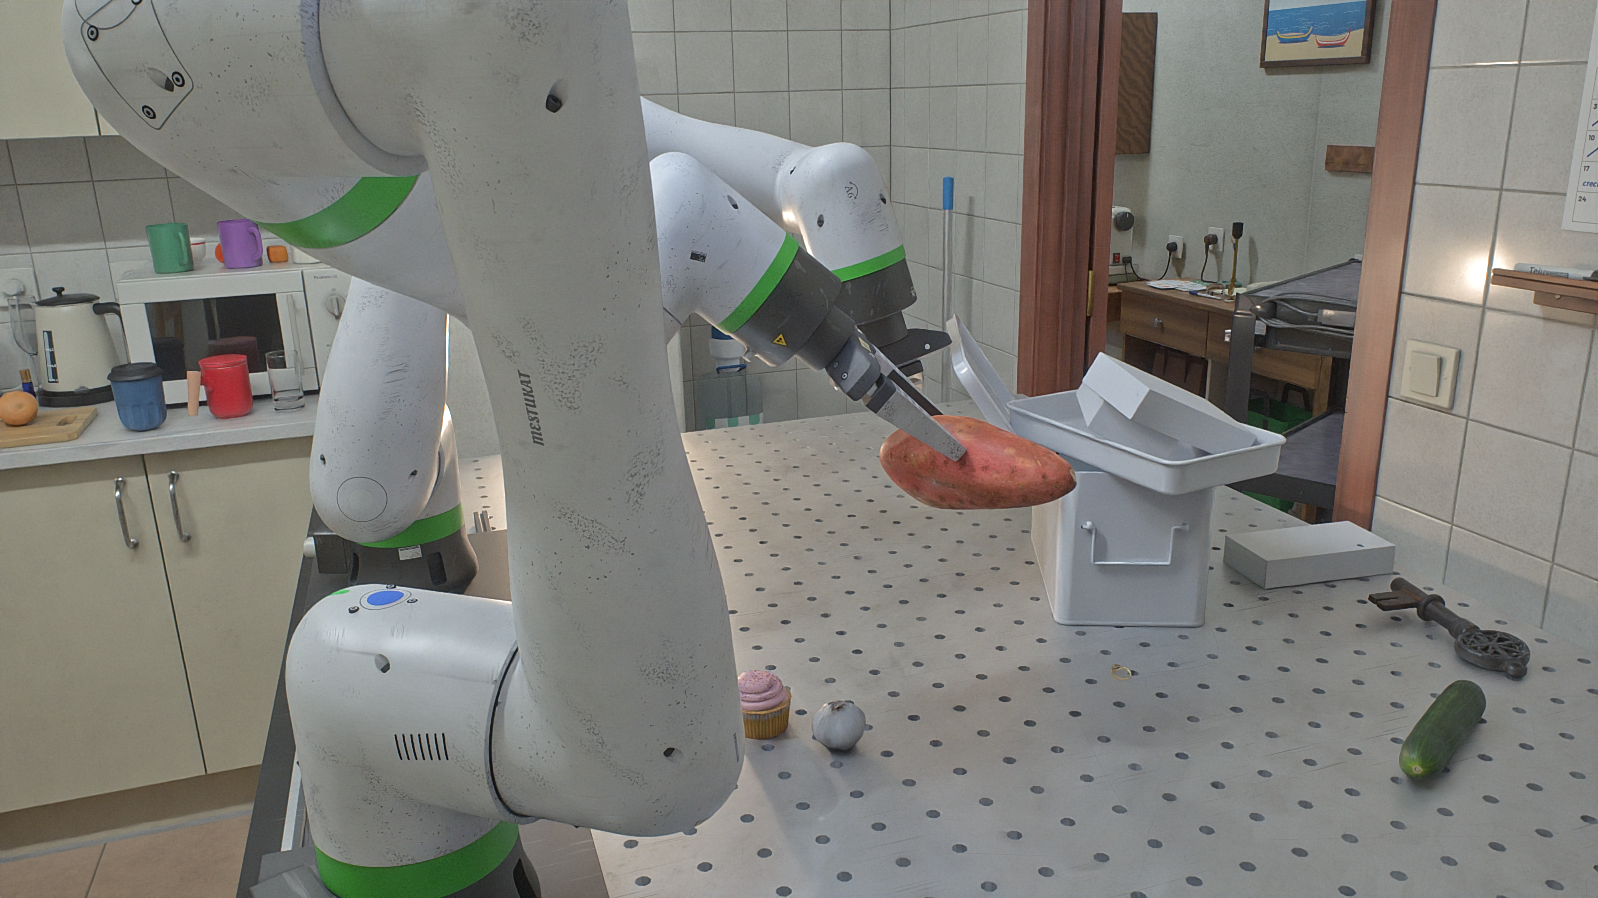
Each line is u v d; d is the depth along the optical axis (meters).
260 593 2.355
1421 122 1.537
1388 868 0.891
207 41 0.515
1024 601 1.379
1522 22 1.387
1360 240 3.569
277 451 2.293
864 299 1.253
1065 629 1.304
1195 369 4.052
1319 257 3.736
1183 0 4.204
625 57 0.523
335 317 2.429
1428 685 1.160
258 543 2.328
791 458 1.950
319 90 0.510
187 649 2.337
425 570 1.369
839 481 1.827
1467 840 0.921
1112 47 2.414
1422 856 0.904
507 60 0.487
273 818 0.999
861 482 1.819
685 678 0.636
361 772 0.712
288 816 0.997
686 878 0.904
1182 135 4.301
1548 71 1.364
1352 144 3.552
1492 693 1.141
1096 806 0.980
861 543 1.572
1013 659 1.239
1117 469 1.231
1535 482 1.446
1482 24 1.438
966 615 1.346
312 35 0.504
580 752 0.648
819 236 1.244
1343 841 0.925
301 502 2.334
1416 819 0.950
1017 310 2.613
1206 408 1.244
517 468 0.591
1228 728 1.093
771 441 2.050
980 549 1.540
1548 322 1.403
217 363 2.246
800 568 1.494
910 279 1.282
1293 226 3.827
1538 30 1.369
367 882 0.739
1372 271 1.641
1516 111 1.409
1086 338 2.609
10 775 2.287
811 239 1.255
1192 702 1.142
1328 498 2.408
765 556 1.536
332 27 0.504
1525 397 1.445
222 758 2.420
